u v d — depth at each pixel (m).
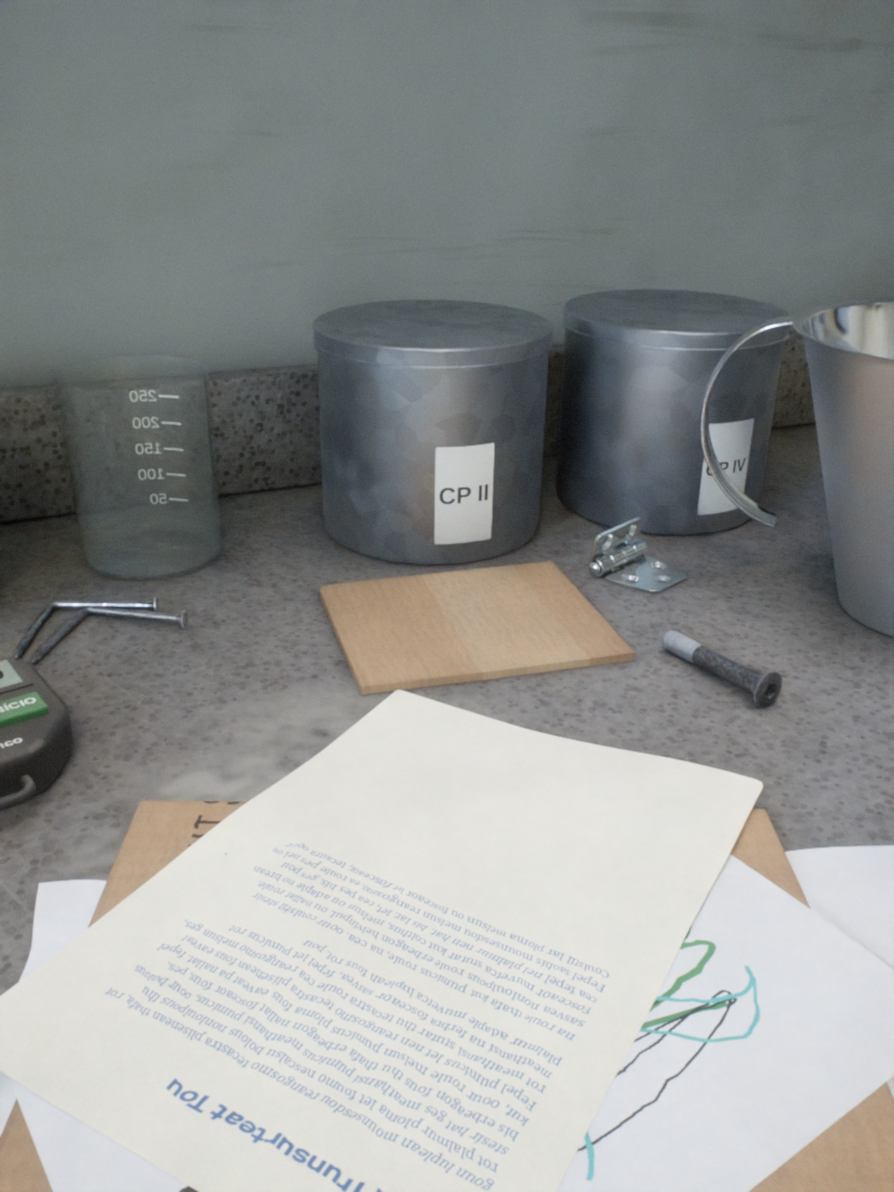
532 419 0.547
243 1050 0.269
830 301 0.776
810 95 0.703
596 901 0.320
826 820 0.367
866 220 0.760
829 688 0.447
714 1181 0.239
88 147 0.555
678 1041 0.274
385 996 0.285
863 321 0.519
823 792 0.381
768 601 0.520
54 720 0.382
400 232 0.635
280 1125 0.250
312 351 0.643
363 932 0.306
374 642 0.468
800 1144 0.248
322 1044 0.271
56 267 0.571
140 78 0.551
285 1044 0.271
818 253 0.755
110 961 0.297
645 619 0.501
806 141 0.716
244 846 0.341
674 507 0.584
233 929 0.307
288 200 0.603
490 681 0.448
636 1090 0.260
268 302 0.622
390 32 0.588
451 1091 0.259
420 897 0.321
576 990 0.288
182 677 0.447
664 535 0.593
